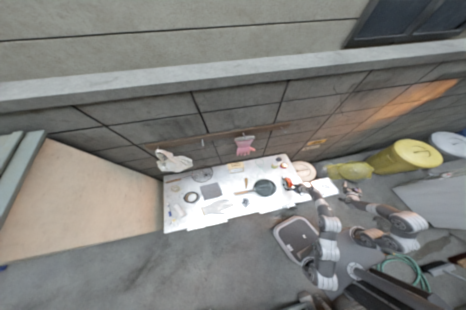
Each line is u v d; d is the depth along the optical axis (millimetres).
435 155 1663
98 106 535
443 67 757
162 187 1407
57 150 617
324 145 1554
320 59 604
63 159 630
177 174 1317
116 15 653
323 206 774
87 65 807
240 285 1438
